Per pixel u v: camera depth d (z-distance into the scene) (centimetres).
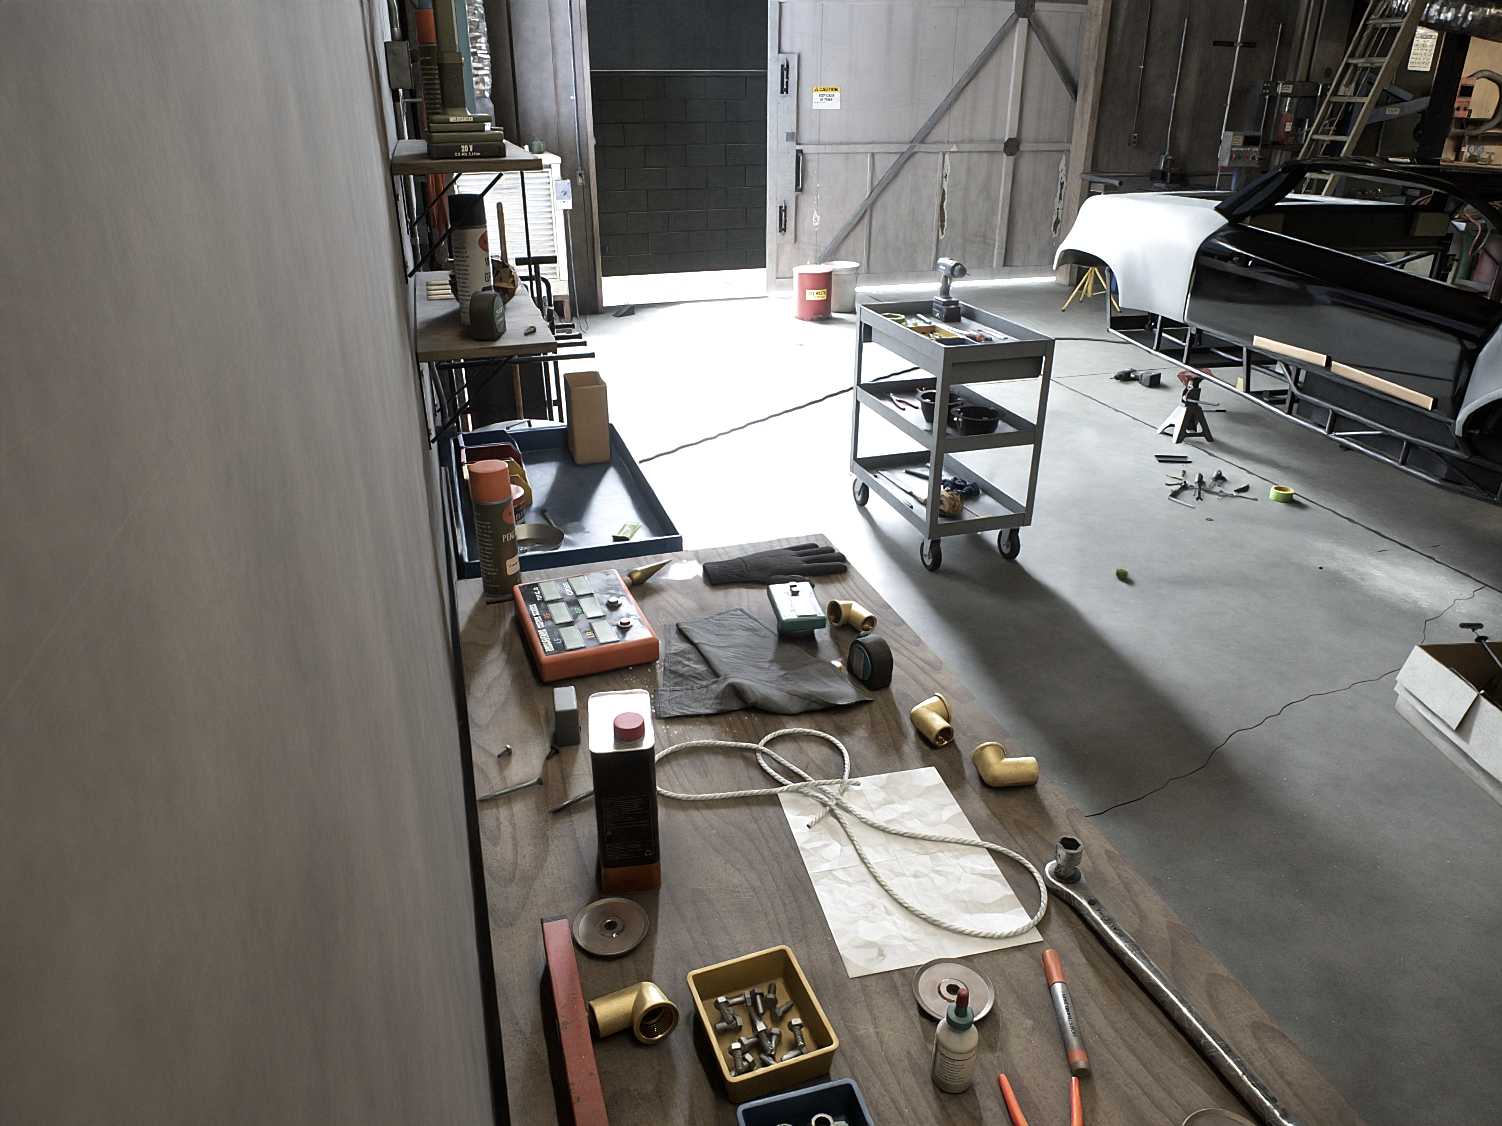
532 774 125.1
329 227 50.6
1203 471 475.8
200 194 22.3
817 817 116.7
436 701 92.3
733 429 530.2
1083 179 814.8
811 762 127.4
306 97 47.0
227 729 18.8
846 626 159.5
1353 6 892.3
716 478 466.6
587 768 126.3
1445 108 790.6
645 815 102.2
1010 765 121.3
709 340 719.6
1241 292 438.4
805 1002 90.8
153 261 17.9
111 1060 11.5
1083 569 378.8
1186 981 95.5
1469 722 259.8
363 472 52.4
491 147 159.8
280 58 39.0
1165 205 500.4
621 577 175.4
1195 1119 81.4
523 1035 90.3
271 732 22.6
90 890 11.6
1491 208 345.9
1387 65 726.0
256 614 22.7
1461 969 204.0
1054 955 96.4
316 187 46.8
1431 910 219.4
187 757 16.1
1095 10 828.6
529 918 103.3
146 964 13.0
